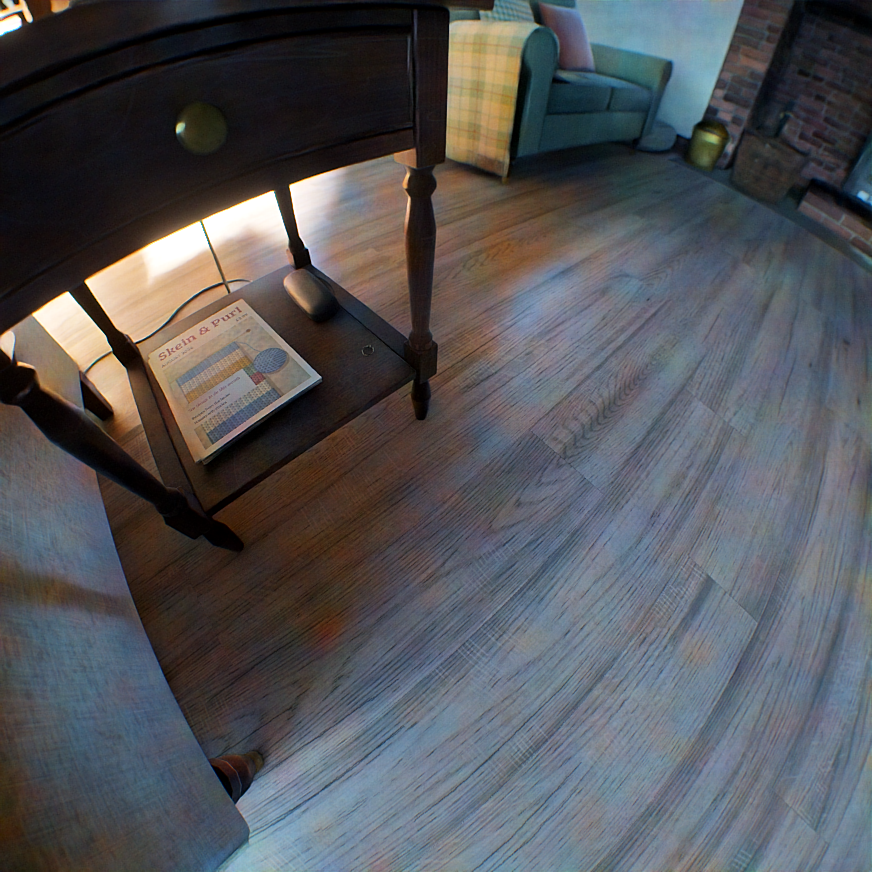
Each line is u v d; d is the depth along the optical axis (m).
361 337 0.605
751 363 0.801
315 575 0.542
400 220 1.182
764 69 1.318
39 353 0.474
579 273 0.998
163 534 0.572
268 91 0.186
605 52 1.498
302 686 0.448
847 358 0.834
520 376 0.765
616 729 0.400
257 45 0.158
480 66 1.030
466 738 0.409
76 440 0.246
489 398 0.733
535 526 0.582
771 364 0.802
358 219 1.195
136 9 0.096
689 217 1.329
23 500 0.284
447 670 0.463
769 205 1.618
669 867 0.273
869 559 0.483
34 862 0.081
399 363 0.569
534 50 0.903
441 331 0.846
